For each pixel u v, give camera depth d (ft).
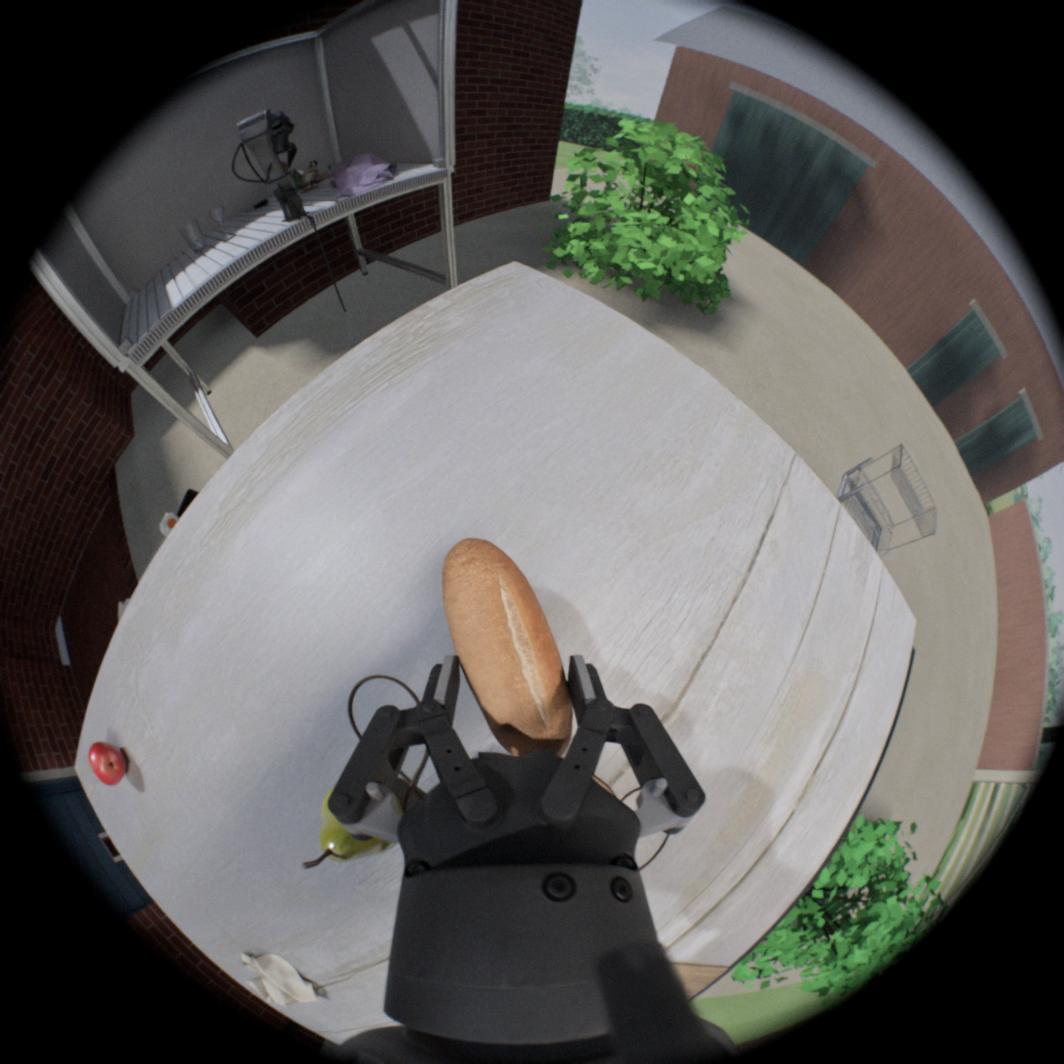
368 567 0.937
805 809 0.734
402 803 0.714
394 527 0.985
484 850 0.221
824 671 0.944
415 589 0.932
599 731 0.385
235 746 0.671
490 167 5.271
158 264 1.619
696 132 7.251
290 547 0.925
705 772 0.809
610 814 0.263
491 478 1.067
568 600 0.965
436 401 1.149
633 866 0.202
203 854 0.423
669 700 0.888
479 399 1.167
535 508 1.048
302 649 0.830
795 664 0.949
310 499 0.984
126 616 0.703
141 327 1.227
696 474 1.156
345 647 0.852
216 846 0.469
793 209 7.901
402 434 1.092
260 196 2.252
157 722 0.601
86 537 3.001
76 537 2.669
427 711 0.409
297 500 0.978
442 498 1.030
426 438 1.095
